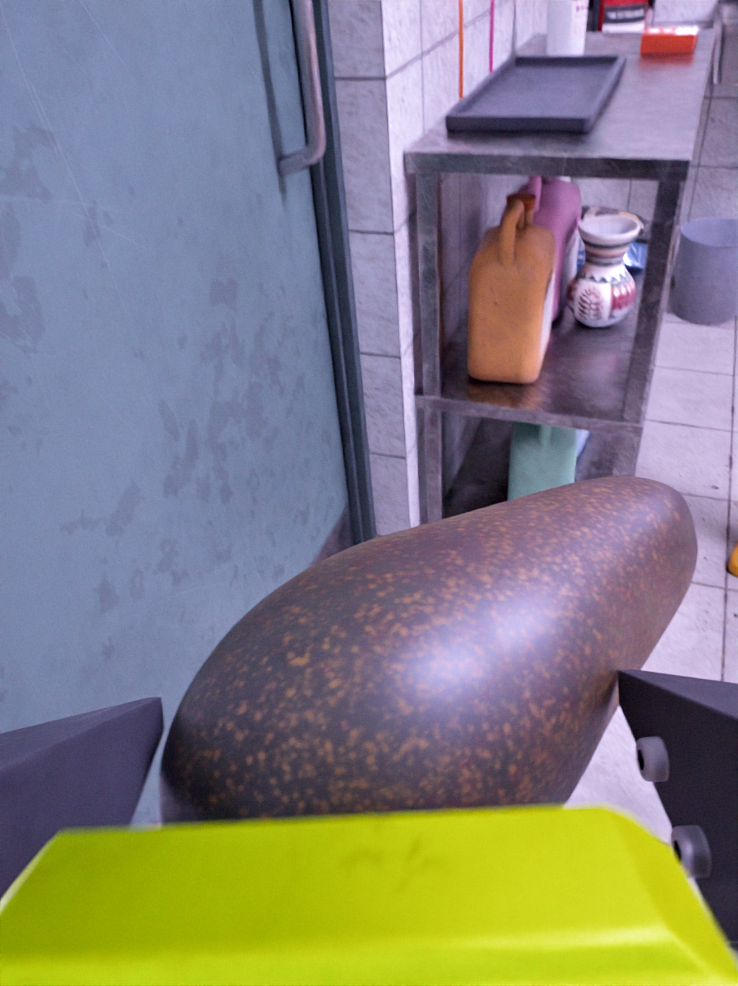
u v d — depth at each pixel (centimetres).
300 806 10.2
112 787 10.8
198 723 11.4
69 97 63.4
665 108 114.1
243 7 84.2
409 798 10.2
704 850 9.1
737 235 244.8
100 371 72.9
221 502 98.7
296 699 10.6
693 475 188.7
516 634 11.5
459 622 11.4
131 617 84.6
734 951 8.0
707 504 180.1
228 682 11.4
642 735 11.6
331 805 10.1
